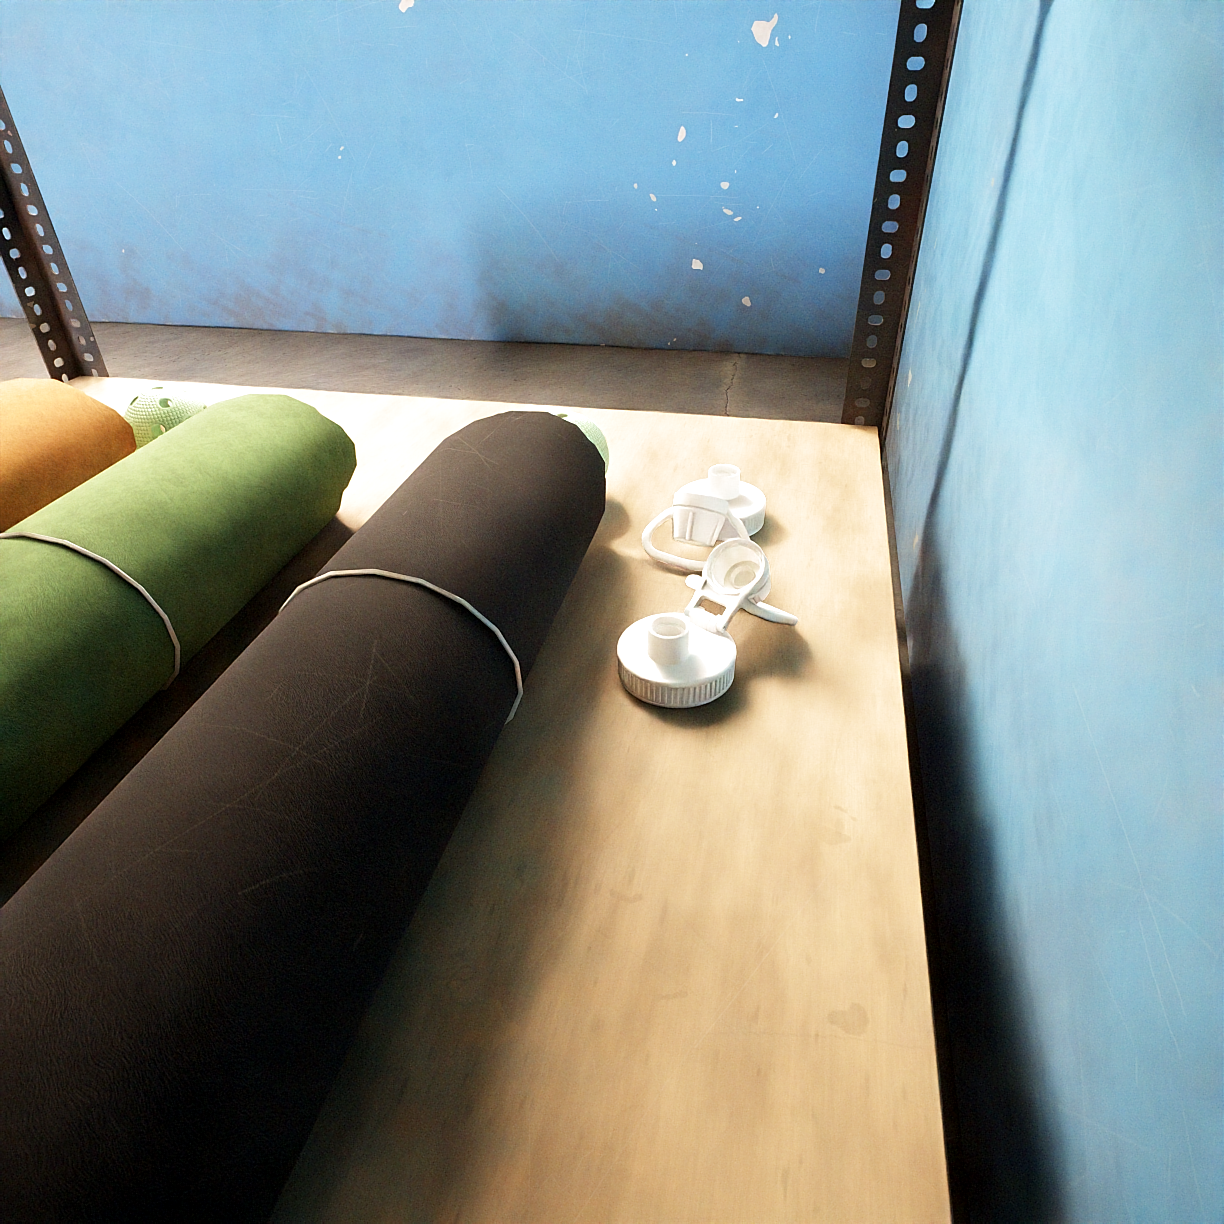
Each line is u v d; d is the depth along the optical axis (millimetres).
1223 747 245
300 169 1573
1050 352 460
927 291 965
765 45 1309
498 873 383
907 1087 303
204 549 490
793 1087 304
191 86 1532
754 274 1503
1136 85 374
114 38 1514
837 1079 306
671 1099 301
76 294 909
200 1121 224
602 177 1467
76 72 1562
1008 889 430
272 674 344
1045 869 380
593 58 1369
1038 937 380
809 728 458
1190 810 260
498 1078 309
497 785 428
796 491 688
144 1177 210
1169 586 290
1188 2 328
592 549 619
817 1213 271
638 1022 325
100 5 1487
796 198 1420
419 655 368
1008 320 563
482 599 415
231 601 513
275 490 551
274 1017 250
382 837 307
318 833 290
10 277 871
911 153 669
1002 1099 404
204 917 255
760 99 1351
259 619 554
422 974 343
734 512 622
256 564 530
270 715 322
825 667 500
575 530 518
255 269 1706
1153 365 324
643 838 398
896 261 716
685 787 424
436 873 384
